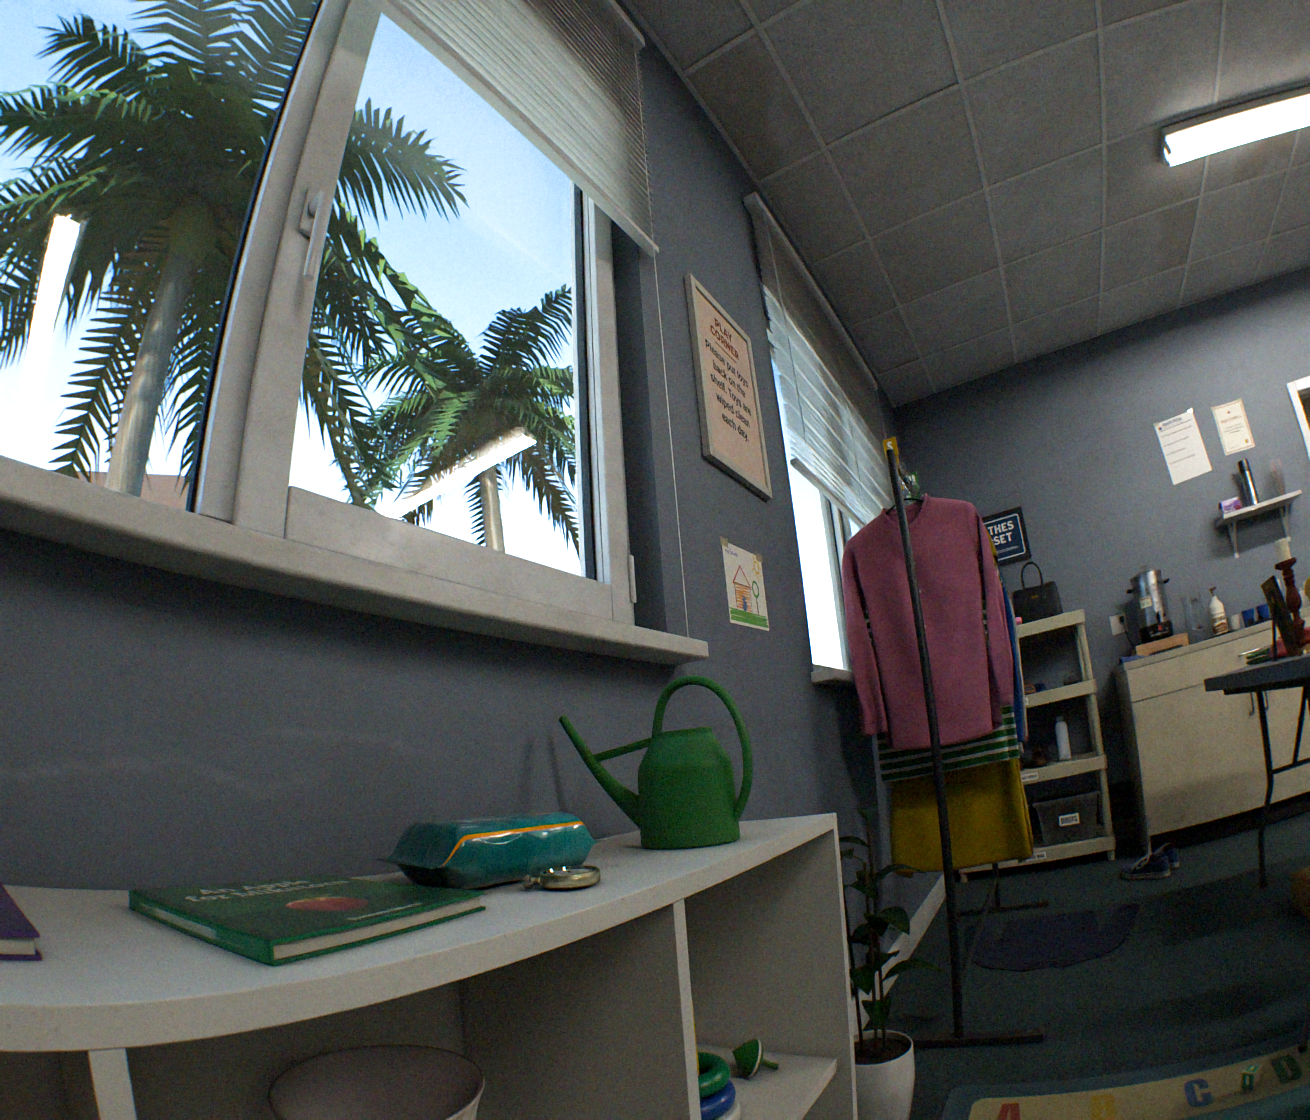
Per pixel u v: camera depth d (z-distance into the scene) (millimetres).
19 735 343
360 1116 459
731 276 1955
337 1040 502
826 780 1776
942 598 1771
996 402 3954
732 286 1941
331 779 594
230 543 488
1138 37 1701
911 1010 1722
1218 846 2259
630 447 1339
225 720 511
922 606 1813
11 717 339
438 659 751
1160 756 2595
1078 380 3642
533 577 1000
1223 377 3064
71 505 368
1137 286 3111
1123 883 2309
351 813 604
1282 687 1306
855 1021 1624
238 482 619
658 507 1274
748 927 900
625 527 1250
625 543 1239
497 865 516
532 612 808
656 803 733
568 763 907
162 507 438
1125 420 3430
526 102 1094
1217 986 1152
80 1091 188
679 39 1879
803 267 2611
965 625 1717
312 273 685
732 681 1394
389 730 669
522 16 1134
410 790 674
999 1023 1468
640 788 762
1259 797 2239
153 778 439
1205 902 1723
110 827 395
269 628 571
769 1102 689
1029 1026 1392
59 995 158
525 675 872
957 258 2962
